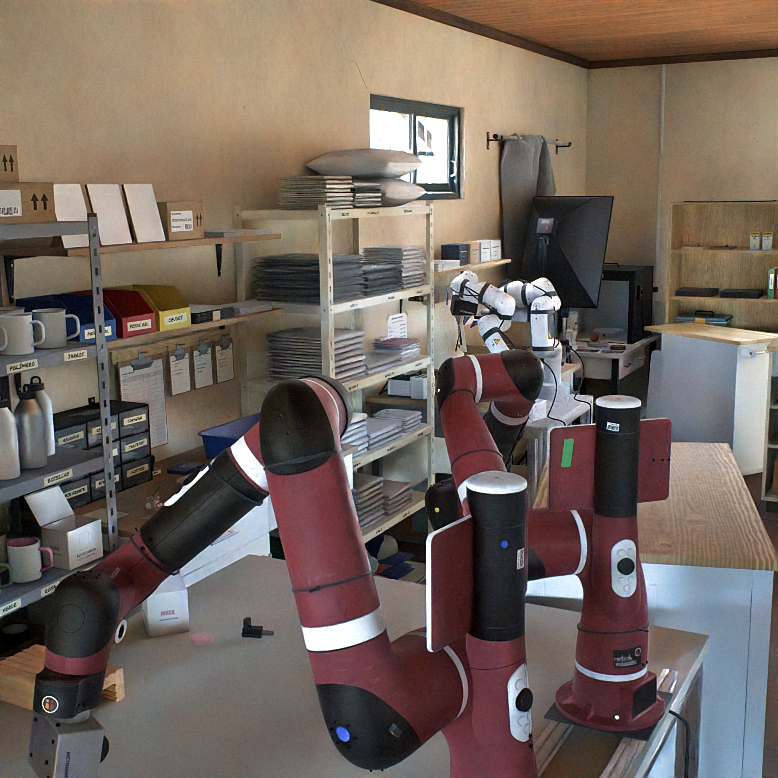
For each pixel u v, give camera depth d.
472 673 1.455
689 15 5.627
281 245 4.270
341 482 1.344
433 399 4.682
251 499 1.522
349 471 3.825
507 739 1.449
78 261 3.270
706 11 5.505
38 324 2.615
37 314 2.694
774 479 5.908
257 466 1.505
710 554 2.643
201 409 3.881
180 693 2.212
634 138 7.592
